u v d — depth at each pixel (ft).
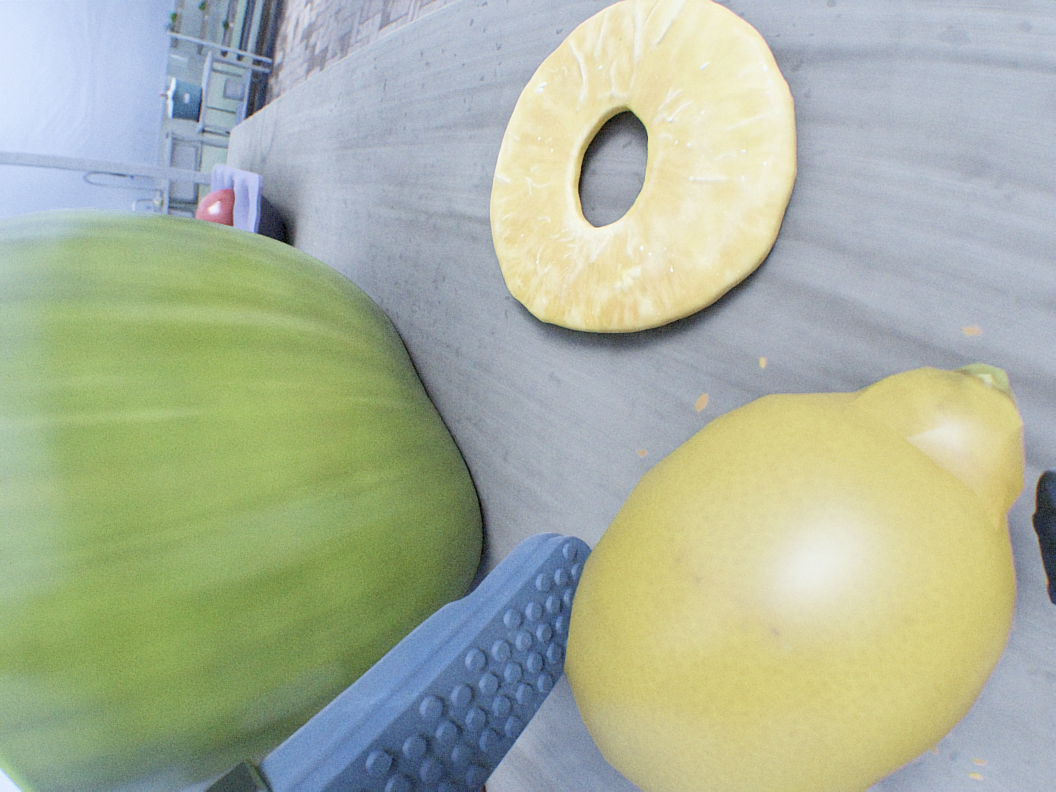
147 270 0.240
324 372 0.302
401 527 0.305
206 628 0.192
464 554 0.373
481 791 0.490
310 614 0.238
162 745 0.173
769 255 0.223
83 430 0.173
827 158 0.192
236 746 0.209
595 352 0.320
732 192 0.214
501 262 0.354
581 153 0.295
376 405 0.333
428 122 0.457
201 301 0.255
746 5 0.206
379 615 0.280
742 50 0.194
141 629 0.169
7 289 0.173
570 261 0.299
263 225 0.820
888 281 0.180
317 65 8.174
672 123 0.232
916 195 0.165
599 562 0.169
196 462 0.209
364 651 0.272
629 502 0.172
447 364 0.461
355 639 0.264
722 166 0.216
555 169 0.304
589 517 0.337
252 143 1.223
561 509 0.358
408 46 0.482
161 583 0.180
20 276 0.182
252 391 0.249
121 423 0.187
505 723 0.167
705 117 0.217
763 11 0.200
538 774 0.413
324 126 0.708
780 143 0.193
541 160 0.311
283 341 0.288
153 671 0.171
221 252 0.300
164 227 0.286
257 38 12.420
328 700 0.257
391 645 0.295
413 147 0.483
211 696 0.192
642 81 0.242
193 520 0.199
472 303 0.422
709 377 0.258
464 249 0.424
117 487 0.177
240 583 0.209
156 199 11.976
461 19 0.401
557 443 0.356
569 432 0.345
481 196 0.399
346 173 0.635
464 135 0.411
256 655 0.211
